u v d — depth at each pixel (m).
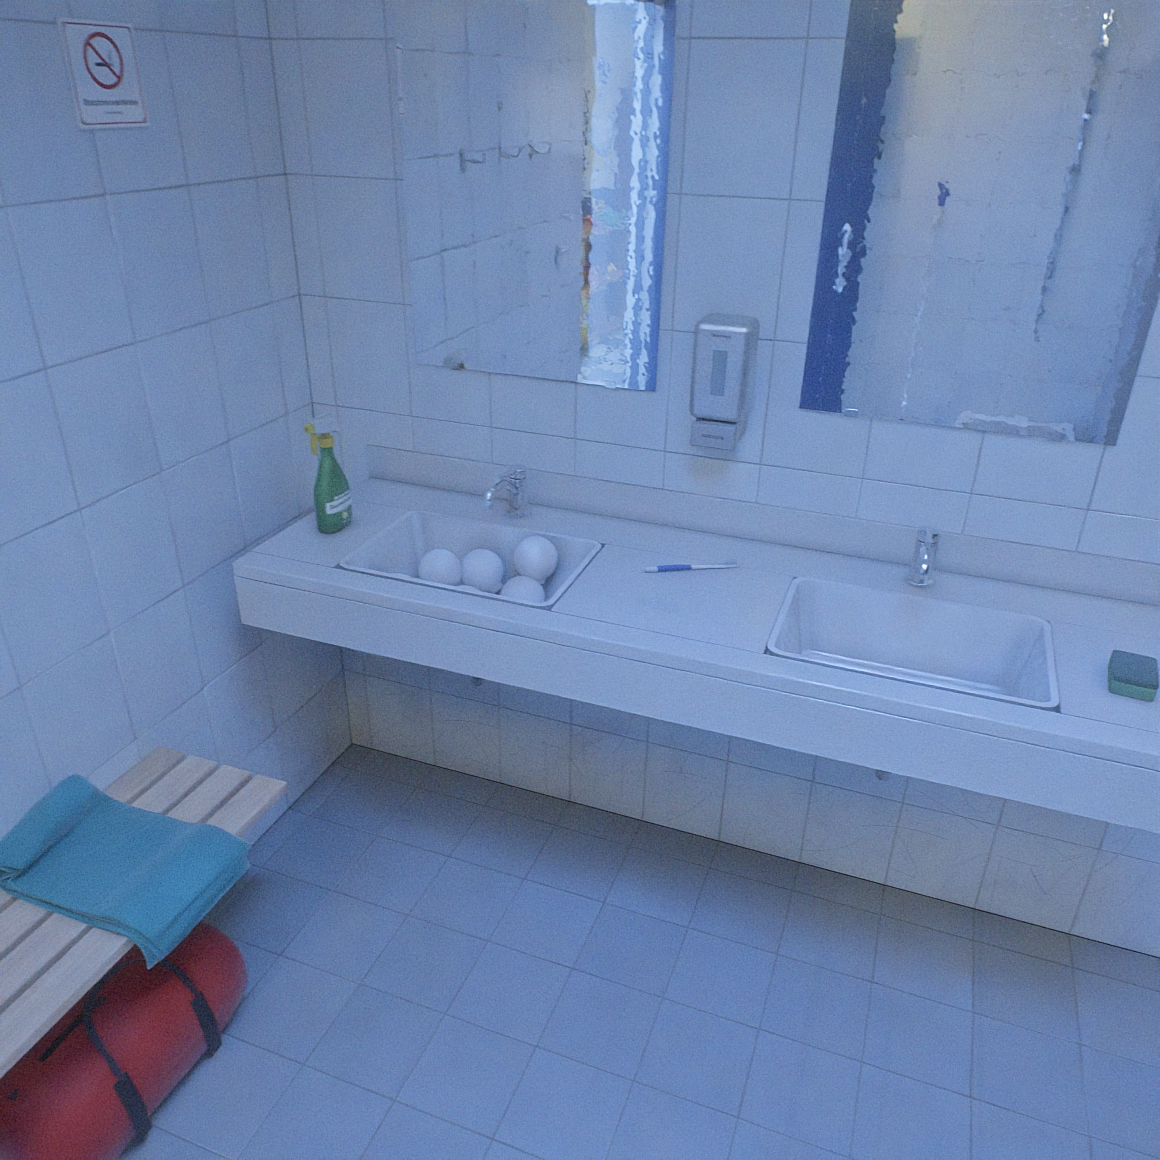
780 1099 1.806
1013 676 1.753
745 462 1.966
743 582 1.841
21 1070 1.592
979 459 1.797
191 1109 1.773
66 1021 1.670
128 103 1.641
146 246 1.739
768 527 1.989
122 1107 1.629
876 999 2.007
